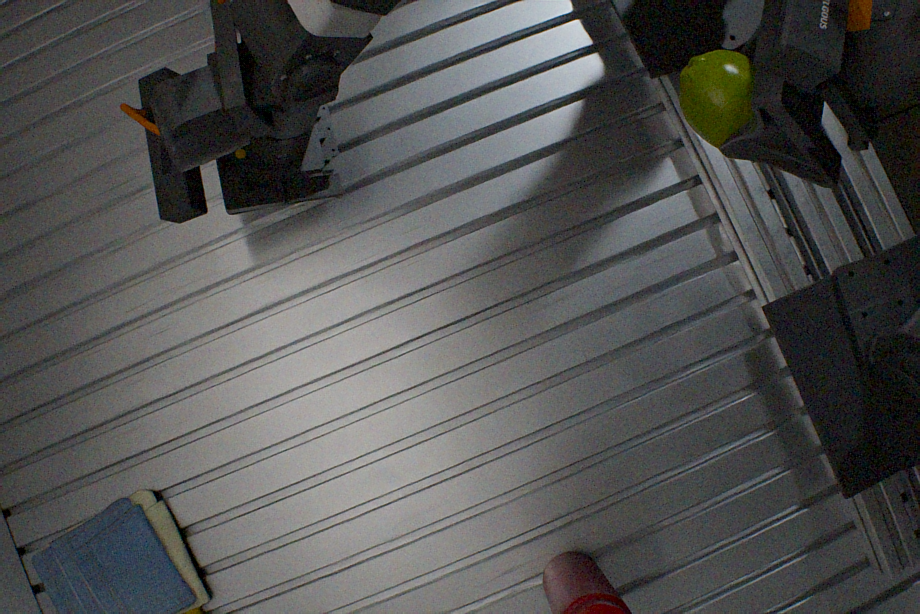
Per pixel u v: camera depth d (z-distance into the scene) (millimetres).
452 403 721
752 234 702
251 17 467
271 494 721
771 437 718
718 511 709
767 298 718
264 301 733
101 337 740
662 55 718
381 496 711
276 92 486
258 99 504
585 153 753
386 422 719
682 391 723
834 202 706
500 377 724
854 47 361
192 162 520
